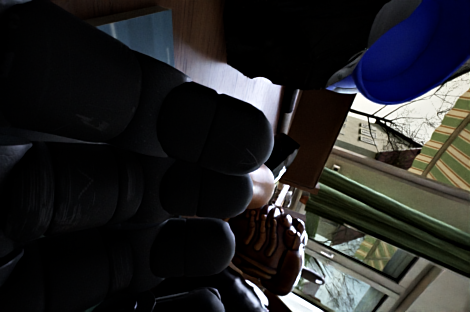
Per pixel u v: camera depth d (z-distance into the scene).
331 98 0.701
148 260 0.083
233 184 0.075
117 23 0.093
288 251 0.319
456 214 2.248
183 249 0.084
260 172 0.258
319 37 0.161
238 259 0.331
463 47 0.265
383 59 0.275
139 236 0.081
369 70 0.284
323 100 0.709
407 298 2.801
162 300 0.088
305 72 0.184
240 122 0.052
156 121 0.050
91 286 0.070
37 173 0.052
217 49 0.179
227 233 0.090
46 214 0.053
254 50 0.187
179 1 0.128
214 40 0.171
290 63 0.185
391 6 0.141
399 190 2.356
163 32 0.115
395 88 0.293
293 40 0.170
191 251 0.084
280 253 0.320
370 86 0.294
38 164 0.053
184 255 0.084
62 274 0.066
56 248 0.068
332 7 0.147
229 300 0.228
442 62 0.276
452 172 3.299
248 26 0.172
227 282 0.242
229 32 0.179
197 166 0.075
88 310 0.139
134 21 0.099
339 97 0.694
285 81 0.197
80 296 0.069
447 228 2.128
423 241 2.250
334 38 0.159
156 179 0.071
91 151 0.062
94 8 0.092
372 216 2.311
